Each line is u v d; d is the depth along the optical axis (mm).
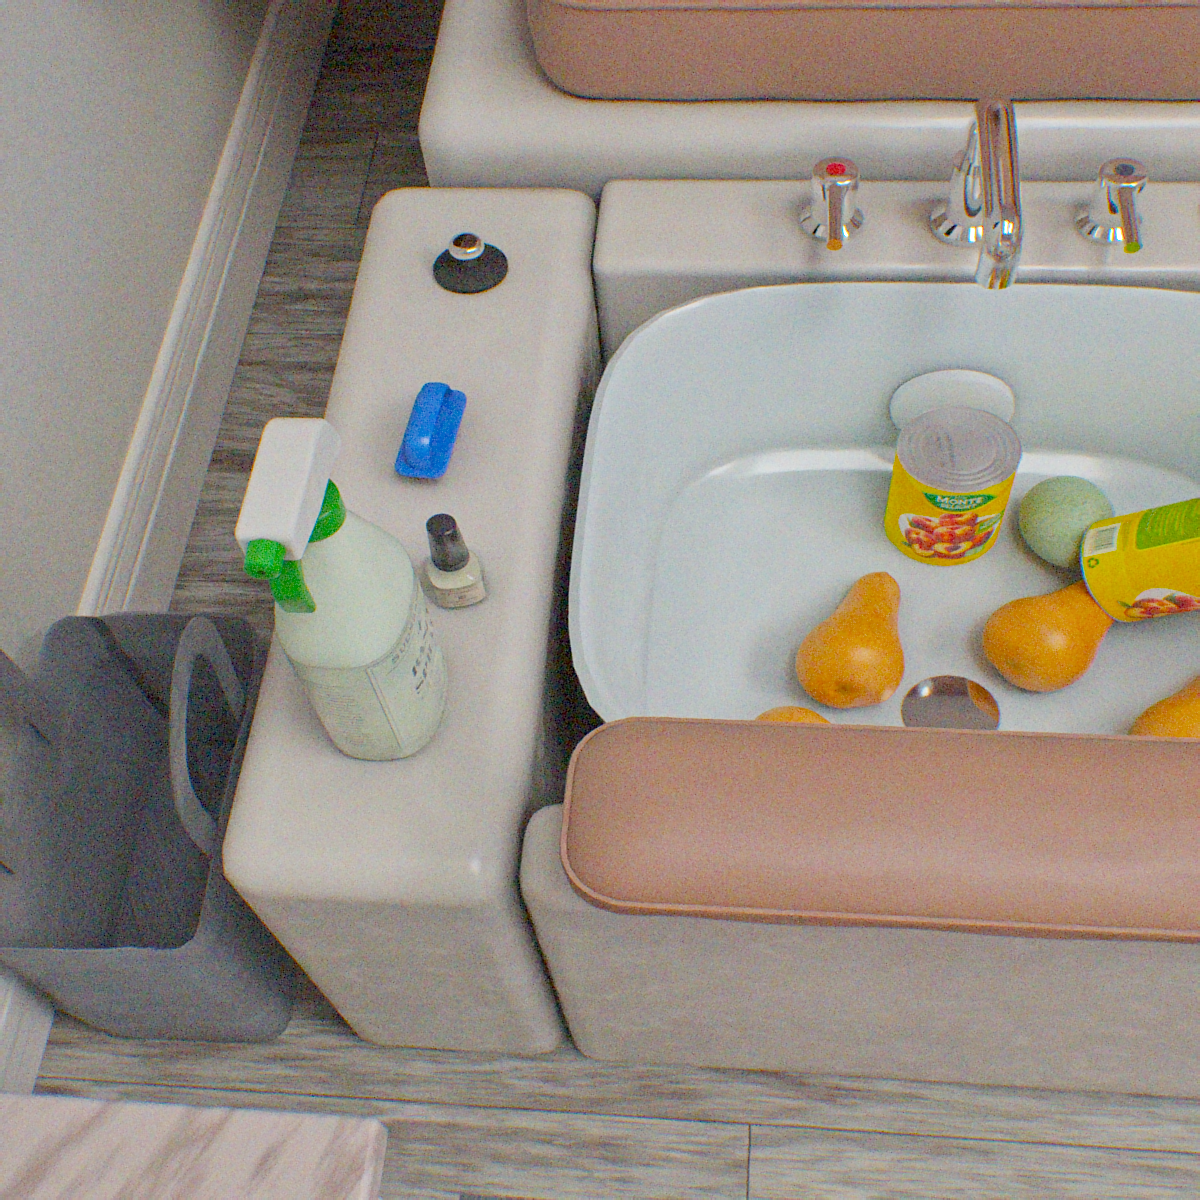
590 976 943
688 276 1067
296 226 1660
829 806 709
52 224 1179
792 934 839
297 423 689
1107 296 1025
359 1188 534
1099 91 1040
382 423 1003
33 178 1145
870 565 1117
